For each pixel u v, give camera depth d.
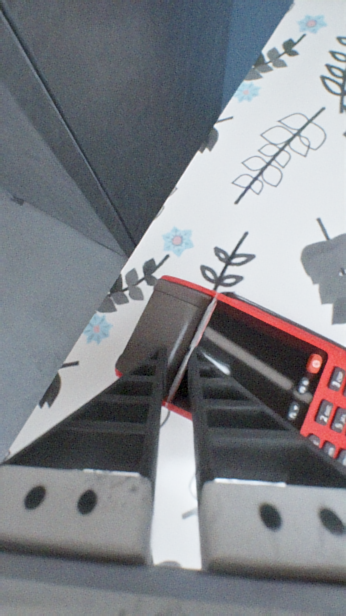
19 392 0.968
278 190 0.176
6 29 0.263
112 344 0.172
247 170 0.184
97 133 0.446
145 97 0.504
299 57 0.199
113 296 0.180
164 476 0.148
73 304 1.013
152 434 0.062
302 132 0.183
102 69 0.386
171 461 0.149
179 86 0.585
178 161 0.791
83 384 0.169
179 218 0.185
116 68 0.408
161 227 0.186
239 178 0.184
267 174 0.180
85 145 0.437
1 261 1.127
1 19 0.256
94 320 0.178
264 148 0.186
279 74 0.199
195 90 0.655
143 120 0.537
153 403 0.073
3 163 0.636
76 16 0.314
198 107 0.718
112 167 0.531
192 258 0.176
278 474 0.067
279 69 0.200
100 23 0.345
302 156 0.179
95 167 0.487
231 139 0.193
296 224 0.168
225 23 0.610
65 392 0.170
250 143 0.189
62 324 1.002
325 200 0.168
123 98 0.455
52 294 1.041
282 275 0.162
